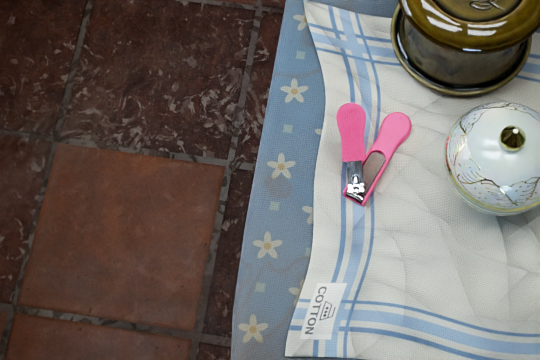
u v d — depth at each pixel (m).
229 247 1.789
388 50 0.924
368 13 0.938
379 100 0.909
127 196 1.823
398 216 0.874
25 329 1.749
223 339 1.739
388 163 0.890
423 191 0.881
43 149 1.854
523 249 0.863
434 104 0.907
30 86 1.895
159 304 1.759
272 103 0.915
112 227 1.805
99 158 1.847
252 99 1.878
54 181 1.834
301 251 0.867
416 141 0.896
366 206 0.878
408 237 0.868
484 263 0.860
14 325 1.752
